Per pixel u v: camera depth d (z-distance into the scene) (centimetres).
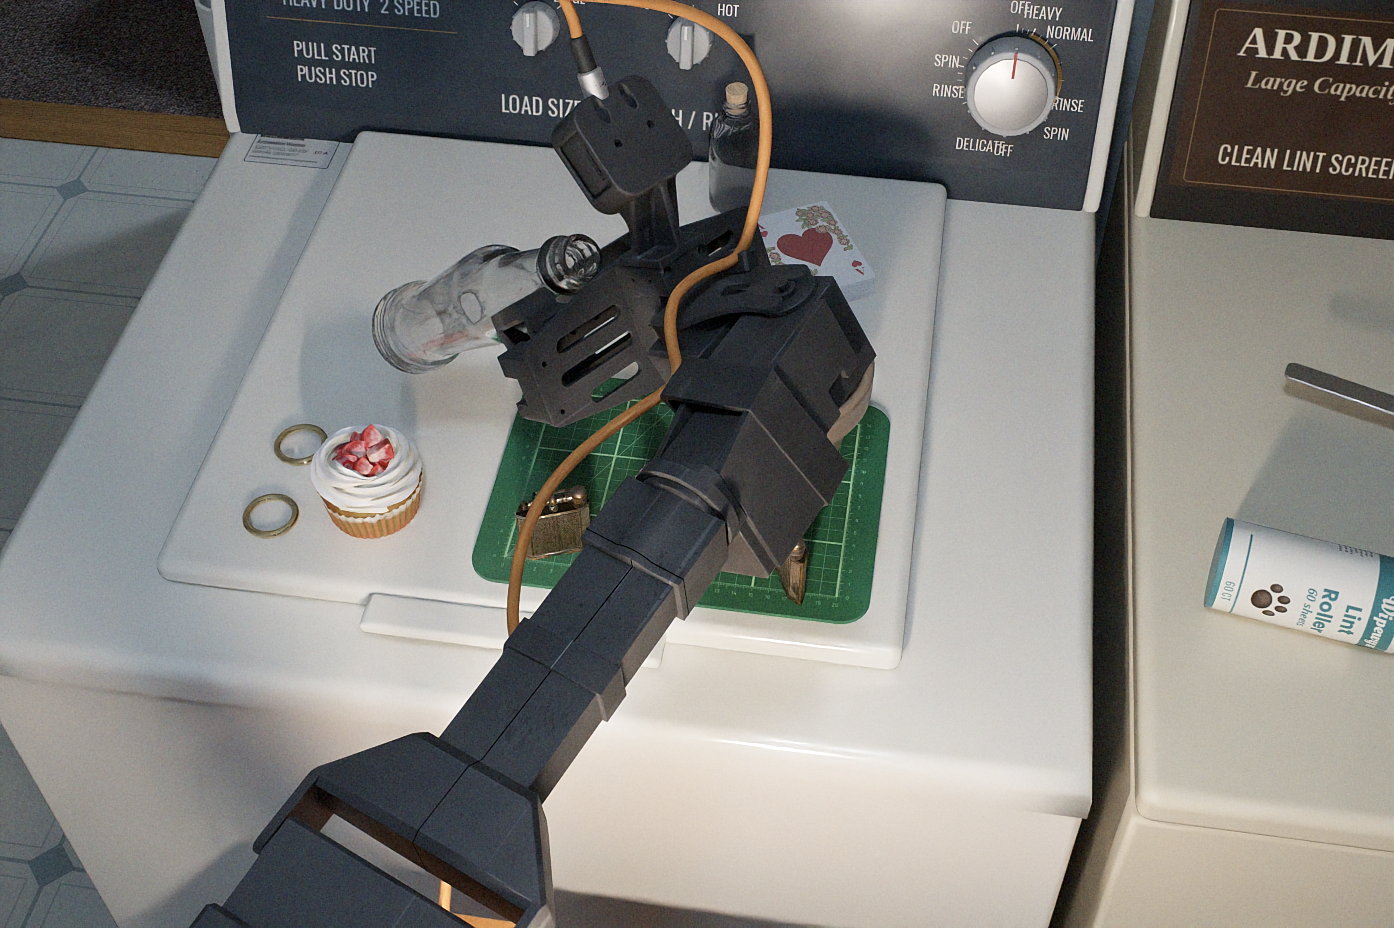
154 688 101.8
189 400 114.6
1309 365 115.9
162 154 279.6
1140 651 100.8
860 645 98.1
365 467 101.2
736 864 107.4
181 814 114.3
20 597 103.7
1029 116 119.6
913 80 123.2
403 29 127.1
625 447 108.0
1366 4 115.8
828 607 99.5
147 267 261.1
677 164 74.6
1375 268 122.3
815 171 128.0
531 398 77.0
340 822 111.6
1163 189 124.4
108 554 105.8
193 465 110.7
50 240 265.5
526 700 62.1
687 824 104.6
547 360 76.1
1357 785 94.1
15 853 194.4
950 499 108.2
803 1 121.5
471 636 98.9
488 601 100.5
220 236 125.8
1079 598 103.0
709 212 123.8
